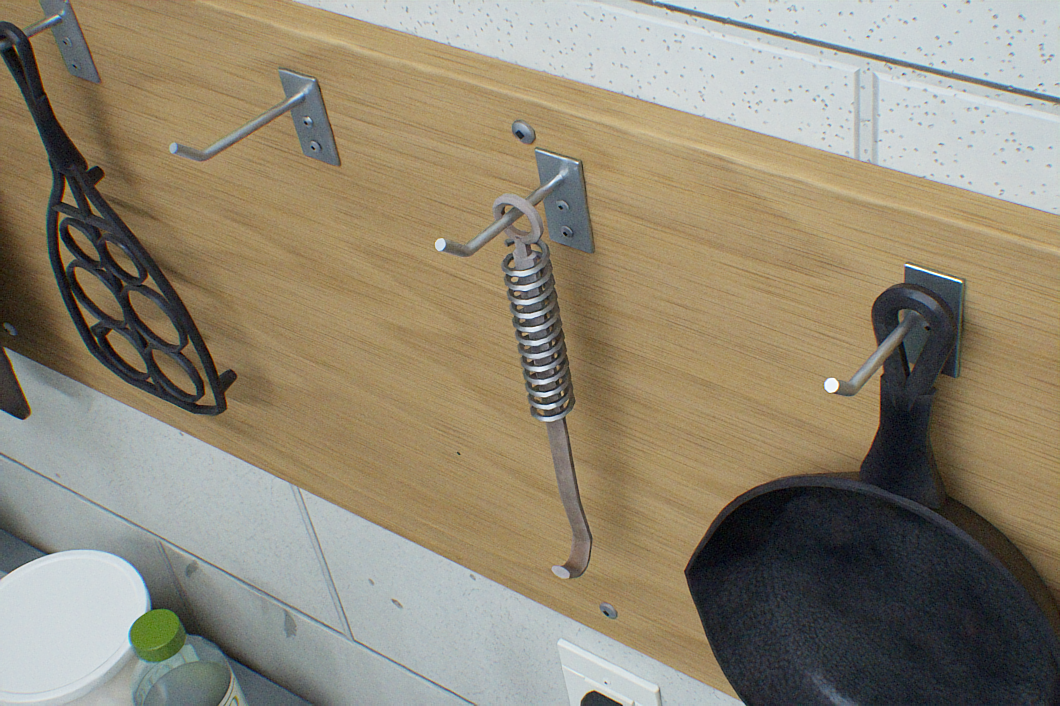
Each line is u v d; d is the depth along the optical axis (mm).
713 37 574
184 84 767
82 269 970
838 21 537
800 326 618
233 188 803
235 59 728
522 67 642
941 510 599
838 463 659
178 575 1285
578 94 623
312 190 761
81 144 867
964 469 616
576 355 720
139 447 1156
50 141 808
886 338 544
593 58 618
